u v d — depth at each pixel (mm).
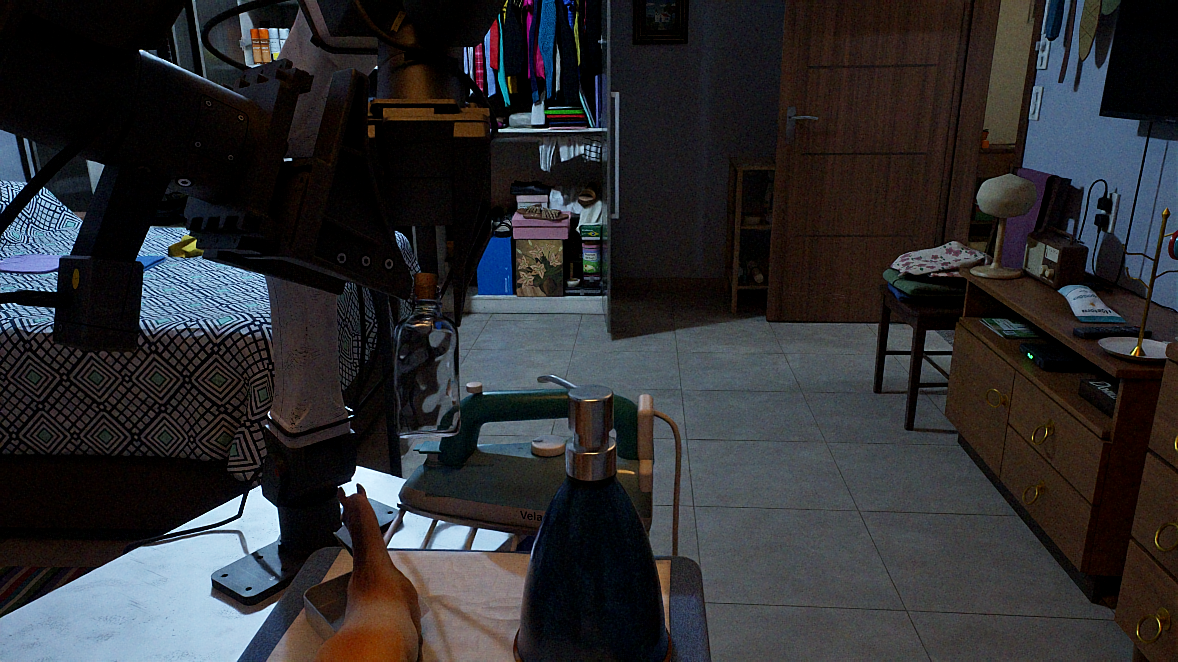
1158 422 1693
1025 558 2337
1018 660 1945
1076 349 2114
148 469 2344
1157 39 2307
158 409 2259
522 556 778
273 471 850
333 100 433
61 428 2290
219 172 418
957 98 4105
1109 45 2745
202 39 633
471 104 511
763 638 2017
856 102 4099
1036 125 3230
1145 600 1735
